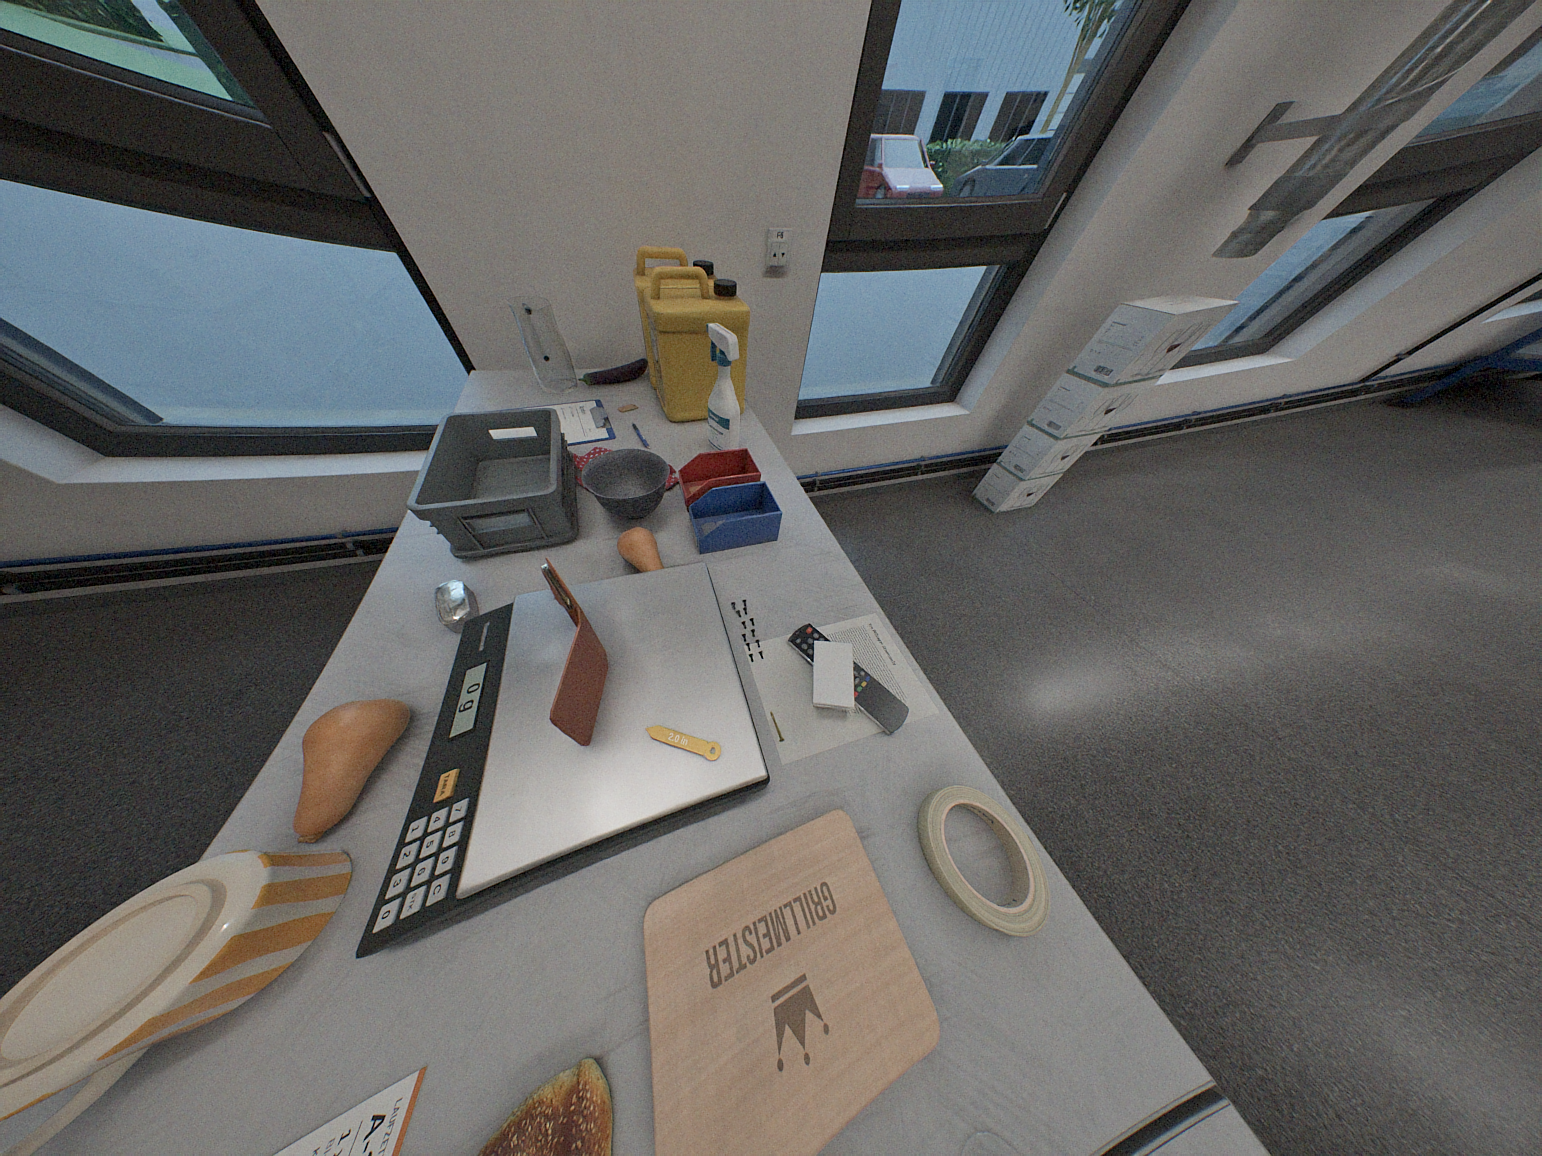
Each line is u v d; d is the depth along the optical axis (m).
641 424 0.945
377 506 1.387
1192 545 2.008
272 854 0.317
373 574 1.579
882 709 0.464
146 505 1.235
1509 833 1.256
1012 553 1.902
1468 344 2.860
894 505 2.124
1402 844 1.202
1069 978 0.342
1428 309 2.435
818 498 2.056
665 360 0.839
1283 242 1.753
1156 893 1.053
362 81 0.798
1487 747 1.413
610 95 0.865
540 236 0.978
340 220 0.984
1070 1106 0.306
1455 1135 0.910
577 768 0.354
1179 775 1.248
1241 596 1.784
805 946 0.327
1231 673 1.512
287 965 0.325
